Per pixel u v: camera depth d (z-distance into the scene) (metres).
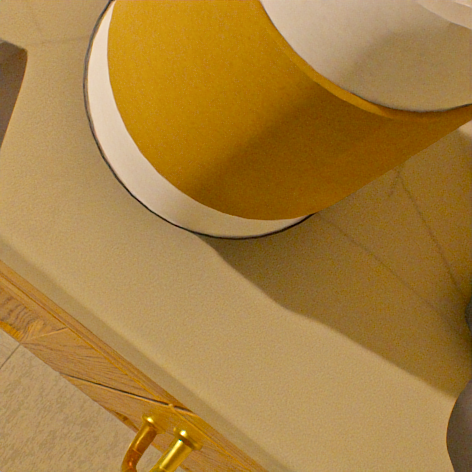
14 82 0.065
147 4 0.116
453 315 0.195
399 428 0.186
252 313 0.178
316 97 0.093
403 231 0.194
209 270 0.176
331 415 0.181
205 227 0.161
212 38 0.099
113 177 0.172
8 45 0.062
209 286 0.176
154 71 0.119
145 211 0.173
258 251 0.181
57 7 0.174
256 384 0.176
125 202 0.172
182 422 0.391
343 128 0.098
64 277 0.166
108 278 0.169
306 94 0.094
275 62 0.092
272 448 0.175
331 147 0.105
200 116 0.114
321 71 0.090
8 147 0.166
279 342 0.179
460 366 0.194
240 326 0.177
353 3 0.078
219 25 0.096
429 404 0.189
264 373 0.177
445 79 0.085
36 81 0.170
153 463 1.064
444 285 0.196
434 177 0.200
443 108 0.095
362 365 0.185
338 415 0.181
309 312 0.183
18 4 0.171
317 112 0.096
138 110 0.131
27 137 0.167
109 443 1.049
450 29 0.078
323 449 0.179
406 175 0.197
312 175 0.117
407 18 0.077
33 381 1.029
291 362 0.179
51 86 0.171
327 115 0.096
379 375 0.186
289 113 0.099
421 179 0.198
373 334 0.187
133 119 0.135
